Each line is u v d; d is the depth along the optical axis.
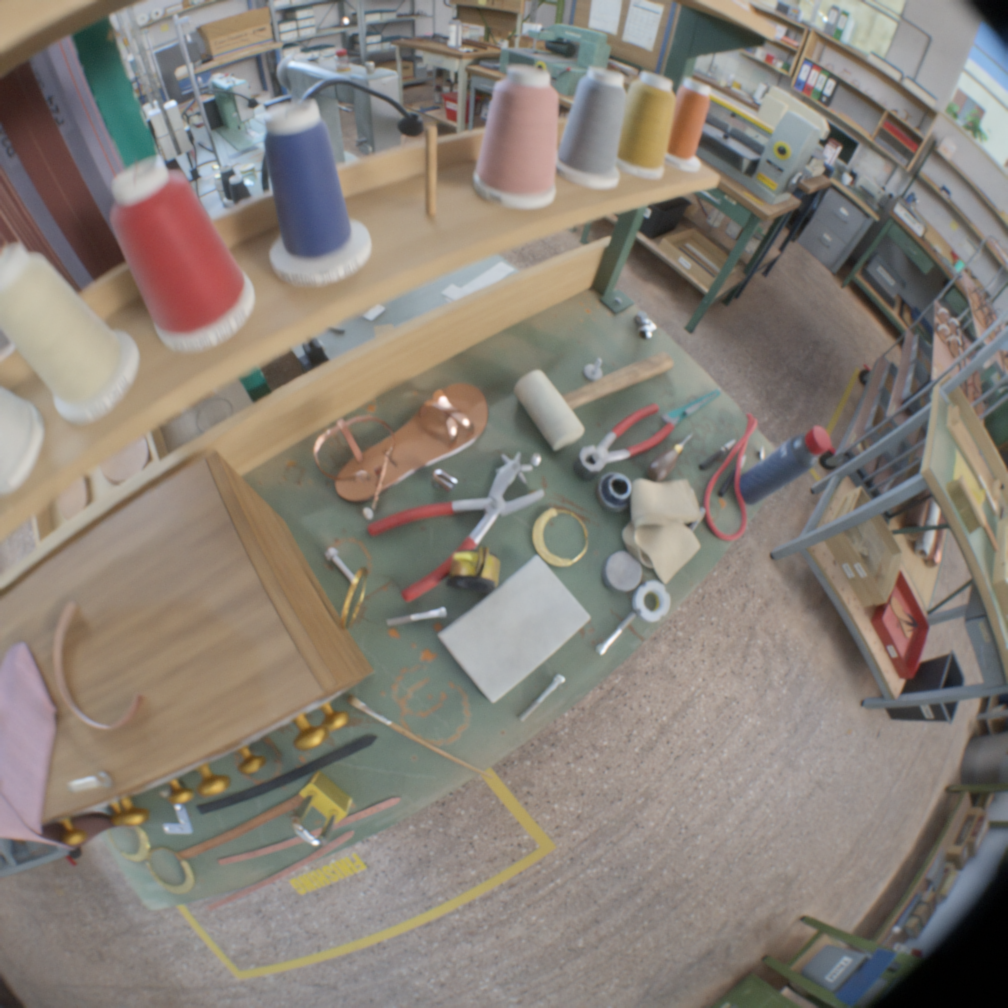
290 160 0.190
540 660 0.422
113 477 0.548
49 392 0.227
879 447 1.035
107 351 0.208
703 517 0.510
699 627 1.241
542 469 0.547
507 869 0.899
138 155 0.220
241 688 0.254
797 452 0.397
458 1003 0.598
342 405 0.565
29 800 0.179
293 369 1.753
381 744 0.398
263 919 0.775
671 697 1.138
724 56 2.169
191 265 0.194
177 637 0.268
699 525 0.505
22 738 0.205
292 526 0.515
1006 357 0.505
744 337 1.871
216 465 0.333
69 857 0.701
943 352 0.876
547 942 0.734
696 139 0.338
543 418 0.536
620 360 0.632
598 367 0.597
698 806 0.934
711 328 1.887
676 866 0.829
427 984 0.655
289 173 0.197
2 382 0.219
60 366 0.182
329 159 0.203
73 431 0.212
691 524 0.497
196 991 0.522
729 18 0.172
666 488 0.515
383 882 0.883
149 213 0.159
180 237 0.179
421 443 0.555
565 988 0.602
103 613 0.272
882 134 1.381
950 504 0.533
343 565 0.484
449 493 0.534
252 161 1.285
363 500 0.521
